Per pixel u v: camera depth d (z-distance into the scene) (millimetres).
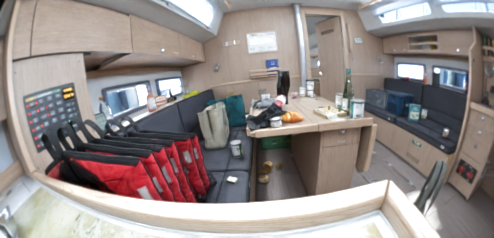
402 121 1346
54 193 138
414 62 1511
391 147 1570
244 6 1729
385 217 97
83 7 304
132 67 1145
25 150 141
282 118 916
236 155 1113
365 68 2063
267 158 1933
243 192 790
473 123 483
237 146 1090
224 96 2306
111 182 239
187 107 1390
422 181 968
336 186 1007
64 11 212
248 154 1180
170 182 400
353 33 1882
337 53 2125
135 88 1396
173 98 1632
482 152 368
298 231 111
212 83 2240
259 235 113
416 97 1442
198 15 1263
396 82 1807
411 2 788
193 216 115
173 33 1207
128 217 121
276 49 2045
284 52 2059
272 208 118
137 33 741
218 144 1272
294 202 120
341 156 918
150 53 905
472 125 496
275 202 123
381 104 1804
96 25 419
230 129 1733
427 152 977
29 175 166
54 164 163
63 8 200
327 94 2617
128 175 255
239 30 1962
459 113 759
